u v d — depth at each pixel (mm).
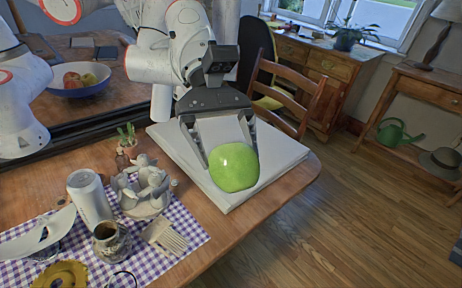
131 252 557
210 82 368
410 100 1933
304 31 2212
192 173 733
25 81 685
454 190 1853
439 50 1693
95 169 747
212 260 563
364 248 1436
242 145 333
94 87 981
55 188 680
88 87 960
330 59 1865
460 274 1359
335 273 1308
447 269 1376
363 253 1411
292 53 2091
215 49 317
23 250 524
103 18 2625
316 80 2022
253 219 653
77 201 504
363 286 1267
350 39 1621
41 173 718
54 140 775
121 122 887
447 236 1546
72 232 583
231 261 1314
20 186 676
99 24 2631
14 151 683
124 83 1205
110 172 742
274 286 1233
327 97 2000
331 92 1957
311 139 2247
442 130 1849
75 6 491
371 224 1571
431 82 1516
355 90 1958
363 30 1748
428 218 1645
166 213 645
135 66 507
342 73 1832
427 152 1895
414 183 1900
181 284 516
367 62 1765
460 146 1799
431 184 1907
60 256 538
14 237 563
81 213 534
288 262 1334
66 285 483
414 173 1992
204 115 372
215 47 318
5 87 610
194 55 379
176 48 407
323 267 1328
